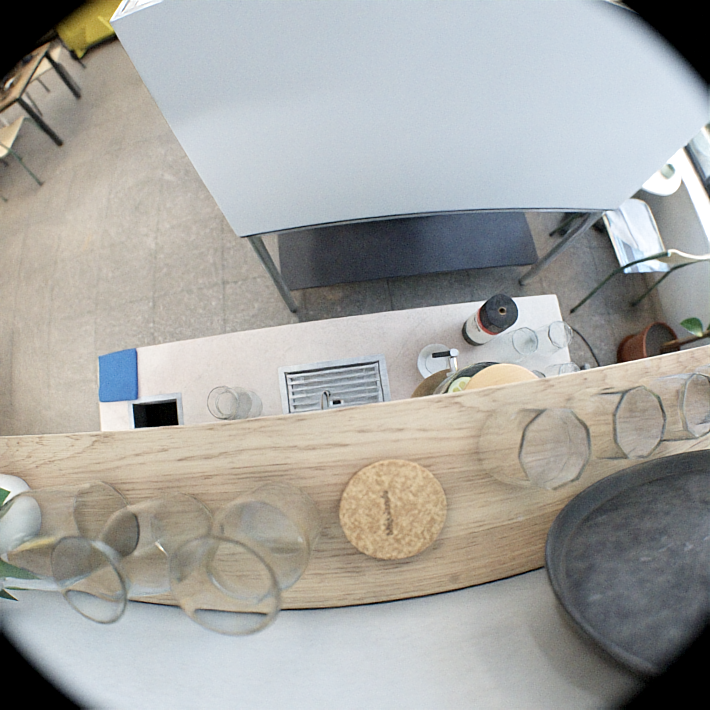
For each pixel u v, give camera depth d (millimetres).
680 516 238
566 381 365
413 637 258
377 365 916
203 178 742
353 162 781
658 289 1801
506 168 836
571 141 710
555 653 185
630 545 231
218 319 1890
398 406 364
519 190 943
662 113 546
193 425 364
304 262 1691
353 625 294
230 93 520
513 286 1899
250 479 355
